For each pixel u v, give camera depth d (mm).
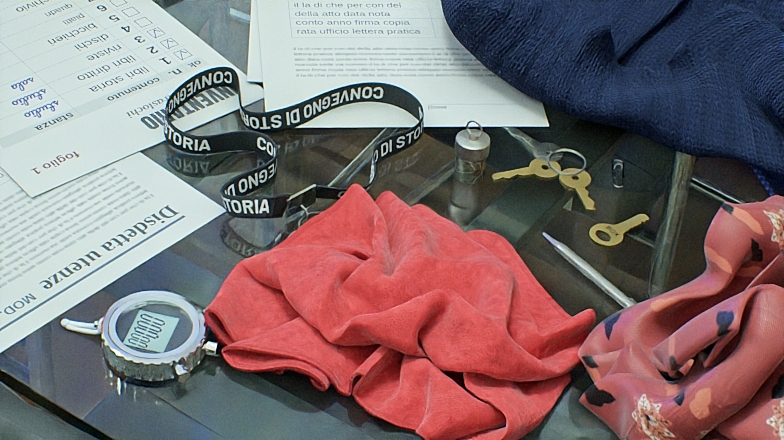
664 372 1077
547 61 1287
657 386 1030
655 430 1006
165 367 1072
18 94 1295
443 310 1080
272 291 1142
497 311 1076
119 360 1073
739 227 1087
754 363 971
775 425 973
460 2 1295
